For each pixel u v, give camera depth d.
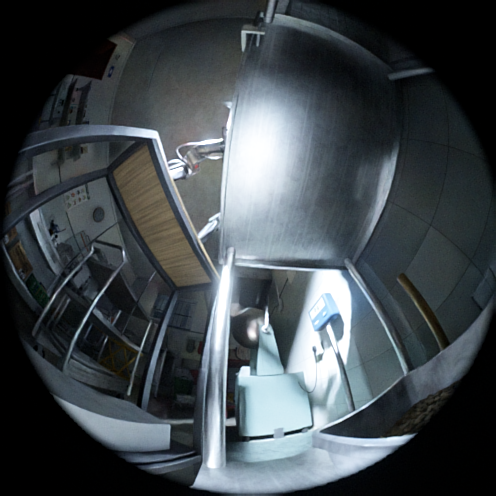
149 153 0.360
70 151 0.566
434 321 0.102
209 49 0.684
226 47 0.695
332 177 0.409
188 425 0.366
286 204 0.465
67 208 0.871
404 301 0.284
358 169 0.384
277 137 0.345
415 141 0.188
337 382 0.438
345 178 0.407
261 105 0.287
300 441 0.153
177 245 0.576
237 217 0.486
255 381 0.620
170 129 1.523
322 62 0.161
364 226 0.514
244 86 0.247
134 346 0.644
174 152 1.747
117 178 0.384
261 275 2.221
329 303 0.641
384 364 0.252
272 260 0.594
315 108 0.282
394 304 0.326
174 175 0.607
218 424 0.098
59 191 0.127
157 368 1.530
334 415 0.293
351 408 0.212
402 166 0.295
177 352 1.929
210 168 1.952
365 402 0.207
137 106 1.119
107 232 1.992
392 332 0.259
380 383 0.212
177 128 1.534
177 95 1.194
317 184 0.425
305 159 0.381
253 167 0.397
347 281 0.640
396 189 0.351
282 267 0.574
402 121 0.203
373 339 0.367
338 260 0.613
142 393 0.216
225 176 0.379
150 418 0.100
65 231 0.890
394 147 0.297
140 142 0.309
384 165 0.358
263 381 0.623
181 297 3.055
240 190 0.436
